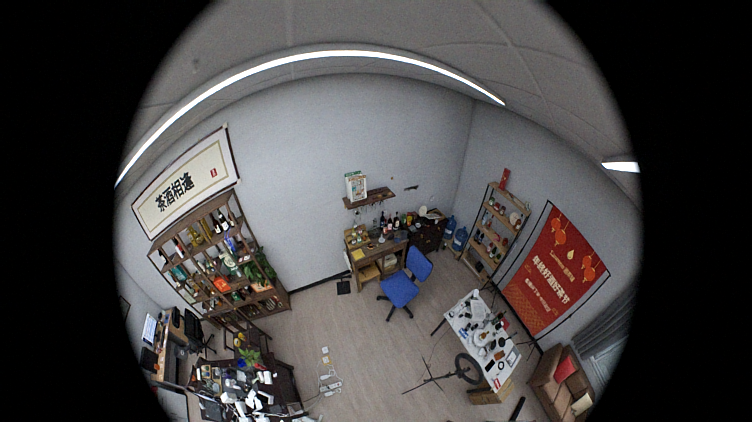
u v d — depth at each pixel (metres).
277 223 1.804
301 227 2.019
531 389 1.081
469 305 1.734
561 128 0.575
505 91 0.693
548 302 1.312
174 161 0.574
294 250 2.157
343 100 1.371
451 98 1.825
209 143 0.826
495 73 0.462
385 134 1.824
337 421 1.266
